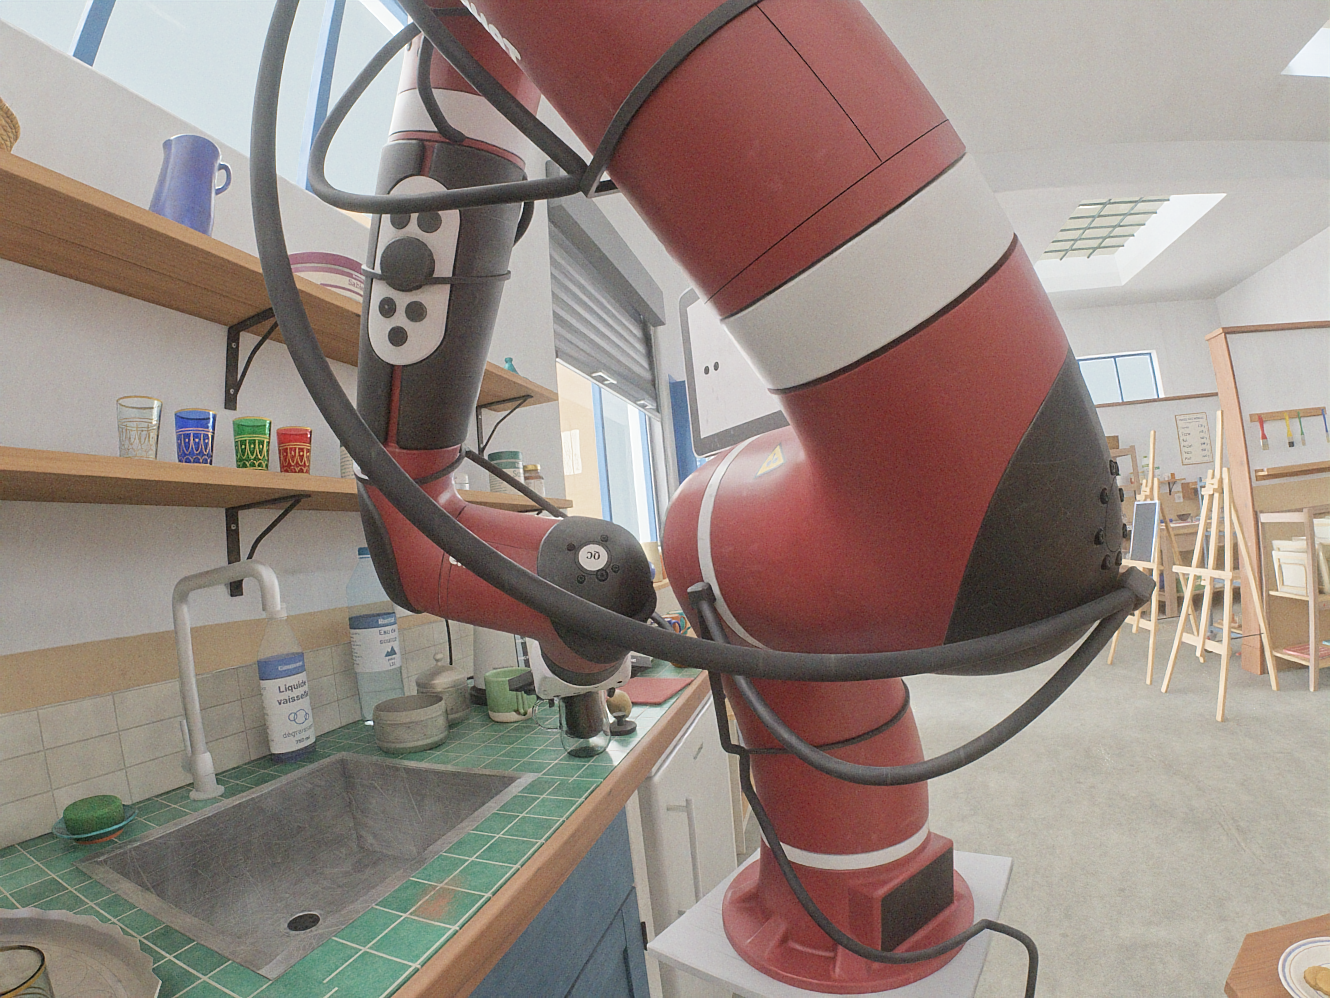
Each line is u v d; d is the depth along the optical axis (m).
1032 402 0.158
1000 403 0.157
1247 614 2.580
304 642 0.901
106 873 0.389
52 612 0.509
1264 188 3.128
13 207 0.386
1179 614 4.195
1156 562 2.909
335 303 0.800
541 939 0.496
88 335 0.571
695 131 0.142
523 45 0.151
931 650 0.158
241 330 0.808
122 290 0.605
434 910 0.401
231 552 0.778
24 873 0.357
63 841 0.433
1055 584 0.180
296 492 0.715
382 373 0.318
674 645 0.137
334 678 0.942
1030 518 0.170
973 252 0.145
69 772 0.486
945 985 0.305
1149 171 3.303
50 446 0.523
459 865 0.476
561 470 1.999
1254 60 2.258
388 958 0.336
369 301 0.312
